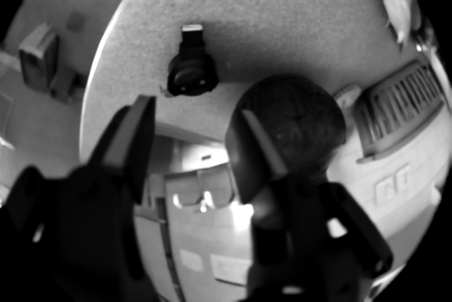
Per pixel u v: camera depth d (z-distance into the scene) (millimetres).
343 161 385
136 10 67
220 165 607
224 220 609
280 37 104
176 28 88
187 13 79
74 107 959
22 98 370
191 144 697
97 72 102
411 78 96
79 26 536
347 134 398
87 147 265
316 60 129
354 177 339
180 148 738
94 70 98
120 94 138
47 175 532
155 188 665
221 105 192
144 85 135
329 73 149
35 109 536
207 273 547
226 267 506
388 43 80
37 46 280
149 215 1035
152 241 930
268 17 87
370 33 80
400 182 184
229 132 70
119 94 138
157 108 177
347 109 266
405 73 107
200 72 110
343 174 371
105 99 139
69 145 830
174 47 103
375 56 109
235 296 389
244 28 96
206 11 80
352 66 134
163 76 130
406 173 171
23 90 377
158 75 128
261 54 121
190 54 99
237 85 159
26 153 370
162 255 809
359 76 153
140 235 1036
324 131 84
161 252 825
